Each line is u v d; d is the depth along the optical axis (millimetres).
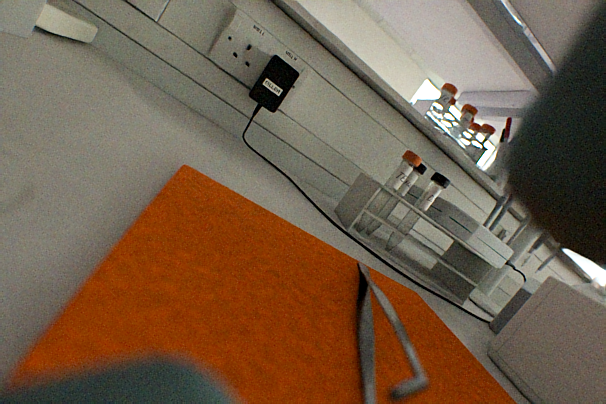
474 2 544
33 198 82
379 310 170
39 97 144
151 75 428
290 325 101
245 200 198
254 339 84
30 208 78
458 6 628
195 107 457
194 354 67
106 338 57
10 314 53
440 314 270
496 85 805
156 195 124
